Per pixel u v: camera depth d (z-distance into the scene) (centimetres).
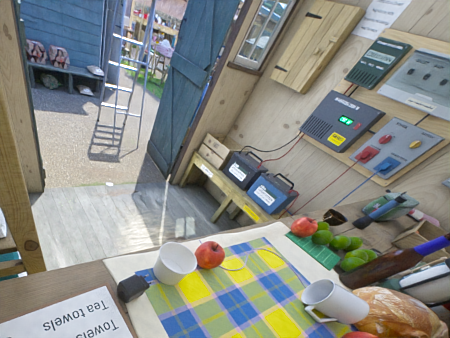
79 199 190.4
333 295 44.3
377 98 128.0
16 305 33.5
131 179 235.2
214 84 169.9
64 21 308.8
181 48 195.0
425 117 113.9
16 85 119.3
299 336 44.2
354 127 133.0
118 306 37.4
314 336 45.2
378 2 120.2
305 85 151.3
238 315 43.5
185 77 195.1
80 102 340.4
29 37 307.0
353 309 43.8
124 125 328.1
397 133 122.0
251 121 197.2
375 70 122.8
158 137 254.0
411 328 43.3
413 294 53.4
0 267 40.7
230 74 168.3
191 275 46.9
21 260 42.8
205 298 44.0
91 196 197.5
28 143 146.8
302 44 145.9
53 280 37.8
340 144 140.8
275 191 164.7
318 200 167.1
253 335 41.4
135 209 202.5
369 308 43.8
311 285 51.3
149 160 275.7
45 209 171.7
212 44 161.5
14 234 34.1
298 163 172.8
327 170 157.9
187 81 193.3
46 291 36.2
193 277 46.7
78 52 343.2
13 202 29.2
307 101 158.3
